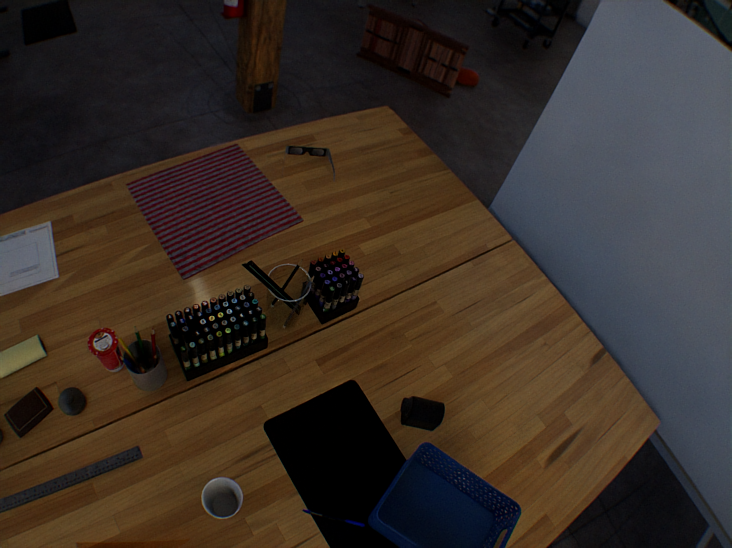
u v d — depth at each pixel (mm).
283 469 976
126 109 3012
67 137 2762
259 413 1040
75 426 929
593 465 1098
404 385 1148
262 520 904
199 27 3837
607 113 1286
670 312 1314
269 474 964
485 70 4284
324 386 1109
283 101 3340
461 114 3689
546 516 1002
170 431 974
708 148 1047
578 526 1920
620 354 1540
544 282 1438
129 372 951
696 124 1053
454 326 1277
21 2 3810
